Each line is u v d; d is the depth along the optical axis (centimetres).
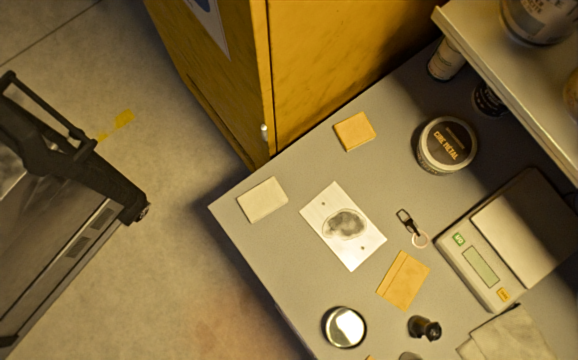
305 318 108.8
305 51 81.3
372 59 110.6
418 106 117.7
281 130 111.2
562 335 108.3
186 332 195.1
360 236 111.6
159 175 206.5
